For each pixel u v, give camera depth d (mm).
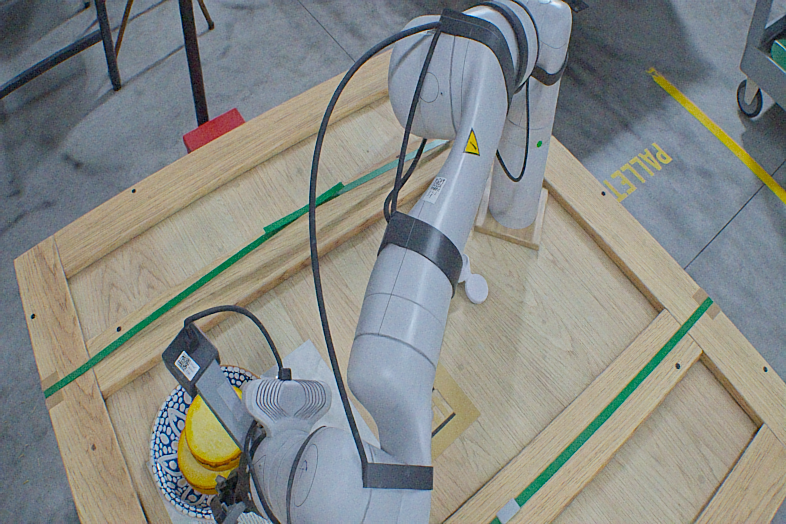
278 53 2465
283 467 536
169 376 959
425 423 483
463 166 531
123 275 1062
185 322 566
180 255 1093
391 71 582
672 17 2813
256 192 1185
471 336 1029
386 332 485
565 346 1026
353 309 1048
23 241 1879
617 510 873
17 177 2042
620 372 979
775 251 2012
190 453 859
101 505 814
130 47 2481
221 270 1027
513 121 1024
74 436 867
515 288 1088
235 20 2594
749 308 1867
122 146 2140
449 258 516
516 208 1118
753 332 1816
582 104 2375
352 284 1076
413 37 577
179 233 1121
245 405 593
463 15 566
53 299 1000
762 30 2175
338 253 1112
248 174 1211
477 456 914
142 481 860
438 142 1237
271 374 972
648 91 2458
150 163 2095
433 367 501
